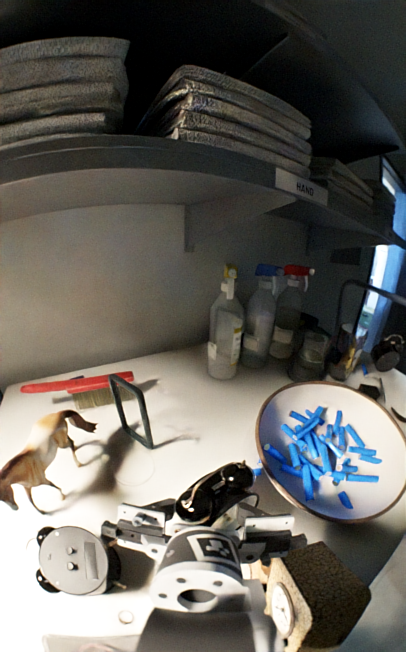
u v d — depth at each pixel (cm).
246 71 19.9
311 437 35.5
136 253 53.2
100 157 11.9
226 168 16.6
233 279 44.0
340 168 22.7
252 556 10.6
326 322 112.6
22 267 40.3
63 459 31.9
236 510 19.5
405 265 142.5
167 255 57.3
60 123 9.9
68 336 53.7
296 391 43.6
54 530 16.6
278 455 31.2
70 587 10.3
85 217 43.0
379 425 33.8
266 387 53.9
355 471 28.2
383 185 33.1
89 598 11.7
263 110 14.9
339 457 31.9
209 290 68.6
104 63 7.9
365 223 30.3
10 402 41.8
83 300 51.9
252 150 17.1
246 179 17.9
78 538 16.6
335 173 23.3
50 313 48.7
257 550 11.1
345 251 94.3
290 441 37.6
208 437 40.2
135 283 56.8
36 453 21.5
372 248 109.4
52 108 8.8
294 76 20.9
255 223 64.9
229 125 14.9
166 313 65.2
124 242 50.4
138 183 25.6
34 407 42.1
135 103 32.5
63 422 27.8
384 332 179.2
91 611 9.9
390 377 55.3
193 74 10.6
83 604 10.5
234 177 17.4
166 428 41.8
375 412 35.7
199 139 15.0
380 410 34.8
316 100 27.7
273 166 18.3
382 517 20.0
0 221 30.2
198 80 11.6
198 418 44.6
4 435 32.8
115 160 12.5
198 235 52.2
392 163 87.1
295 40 10.0
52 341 51.9
